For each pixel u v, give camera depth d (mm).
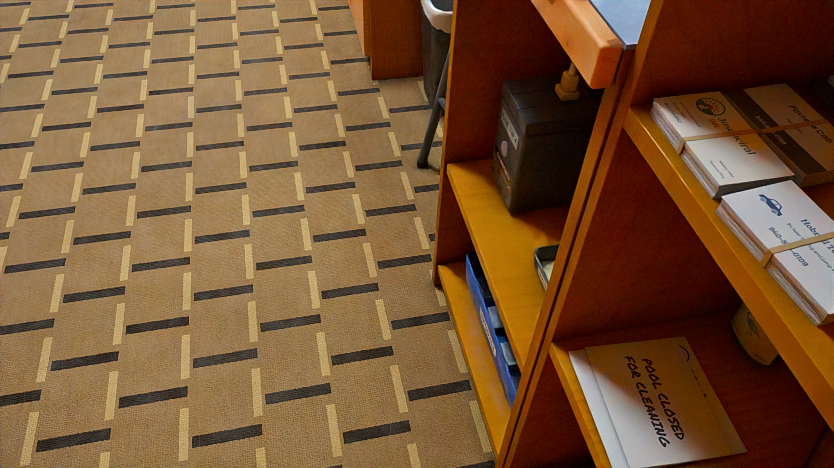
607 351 671
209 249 1331
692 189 405
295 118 1635
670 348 677
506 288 870
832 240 362
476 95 963
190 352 1165
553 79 909
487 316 1062
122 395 1104
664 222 573
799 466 600
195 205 1415
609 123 493
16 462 1020
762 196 384
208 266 1301
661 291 658
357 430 1076
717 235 383
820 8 436
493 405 1028
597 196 530
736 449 605
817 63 472
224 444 1052
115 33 1872
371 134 1603
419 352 1183
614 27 458
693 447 603
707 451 601
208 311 1227
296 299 1254
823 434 629
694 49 438
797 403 644
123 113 1623
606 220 553
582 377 651
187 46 1839
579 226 577
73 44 1825
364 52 1712
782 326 340
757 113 441
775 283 356
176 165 1500
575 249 588
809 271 346
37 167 1479
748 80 470
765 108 445
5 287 1248
